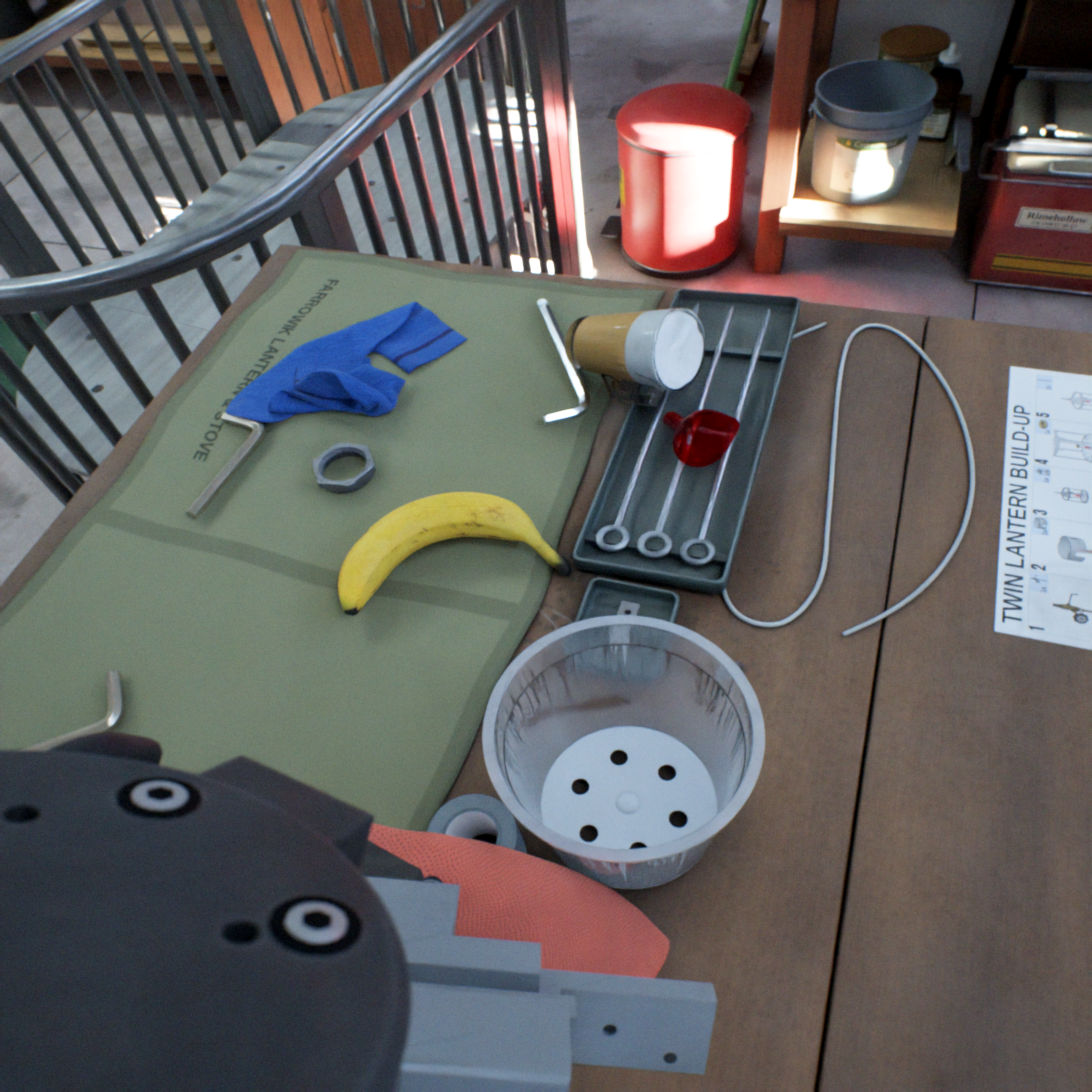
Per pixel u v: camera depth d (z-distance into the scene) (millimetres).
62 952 67
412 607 721
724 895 567
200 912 75
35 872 75
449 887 213
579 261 2098
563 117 1737
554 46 1618
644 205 2135
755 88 2809
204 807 89
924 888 558
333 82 2443
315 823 94
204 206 1871
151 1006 64
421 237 1728
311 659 701
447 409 856
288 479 821
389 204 1809
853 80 2033
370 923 78
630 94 2861
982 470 751
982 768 600
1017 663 643
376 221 1310
